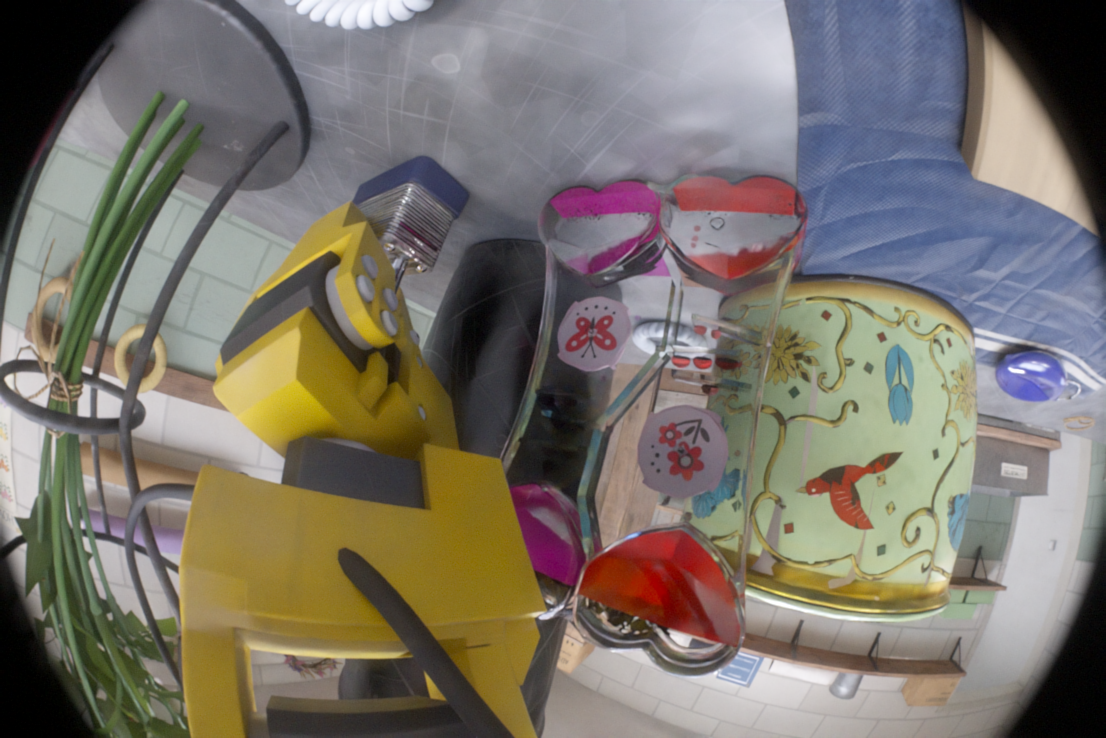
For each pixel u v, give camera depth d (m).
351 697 0.127
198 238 0.067
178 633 0.559
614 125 0.080
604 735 1.247
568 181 0.111
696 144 0.078
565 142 0.092
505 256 0.158
